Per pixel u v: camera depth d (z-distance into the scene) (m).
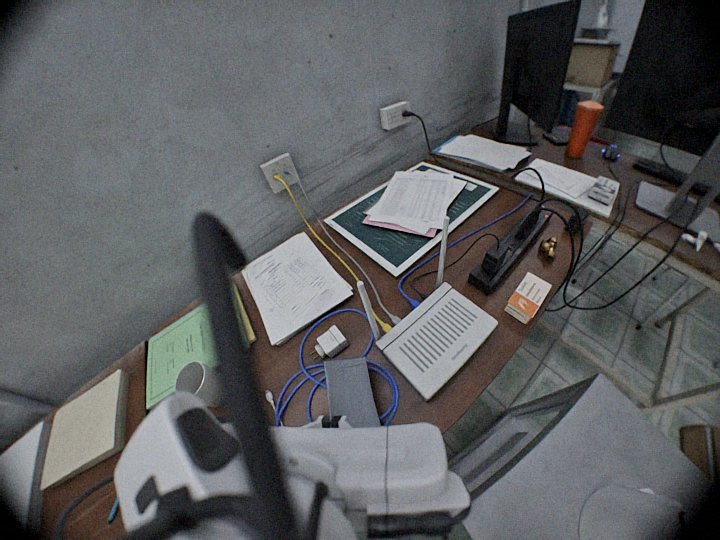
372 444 0.140
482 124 0.965
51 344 0.414
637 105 0.387
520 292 0.391
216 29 0.354
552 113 0.541
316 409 0.360
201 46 0.358
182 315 0.580
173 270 0.576
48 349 0.412
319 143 0.654
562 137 0.771
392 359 0.364
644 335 0.785
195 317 0.531
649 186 0.483
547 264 0.446
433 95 0.800
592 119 0.556
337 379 0.249
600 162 0.632
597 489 0.224
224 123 0.475
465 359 0.335
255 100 0.487
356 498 0.097
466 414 0.839
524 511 0.241
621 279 1.012
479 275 0.433
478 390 0.325
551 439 0.300
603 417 0.290
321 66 0.527
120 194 0.407
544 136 0.819
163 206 0.483
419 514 0.087
